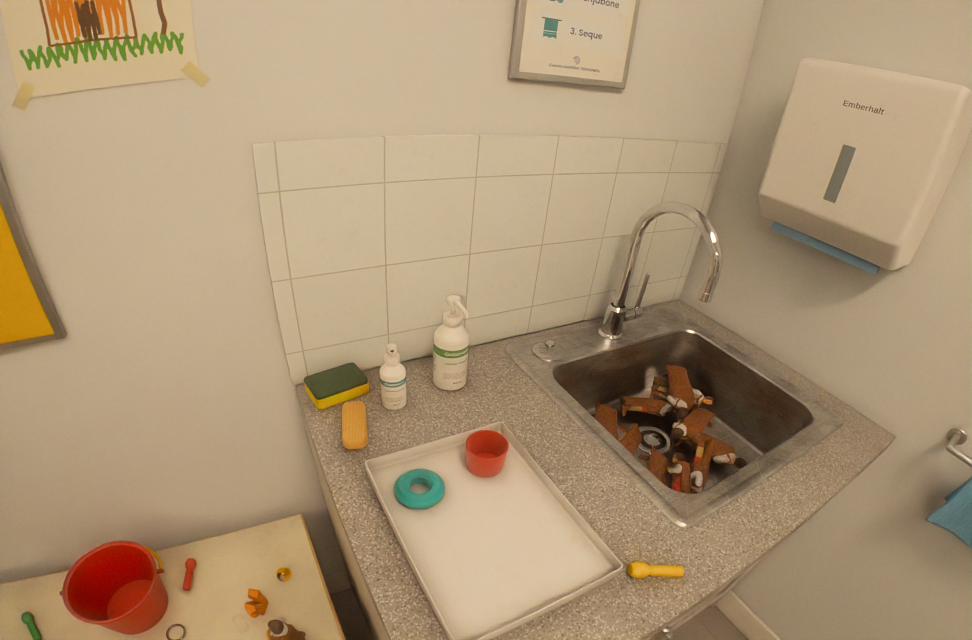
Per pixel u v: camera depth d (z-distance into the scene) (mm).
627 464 696
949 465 699
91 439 659
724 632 1195
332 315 759
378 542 547
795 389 895
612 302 1003
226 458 818
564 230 901
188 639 665
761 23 850
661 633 534
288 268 679
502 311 940
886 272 767
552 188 833
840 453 736
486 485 643
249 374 751
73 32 395
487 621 466
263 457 860
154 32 440
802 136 739
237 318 690
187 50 469
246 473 860
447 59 630
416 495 591
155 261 583
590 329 1045
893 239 645
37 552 700
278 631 609
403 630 449
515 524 588
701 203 1060
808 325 932
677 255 1121
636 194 942
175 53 464
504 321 957
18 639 573
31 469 623
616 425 1009
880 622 824
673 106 874
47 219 482
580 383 986
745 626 1176
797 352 966
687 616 1059
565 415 792
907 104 575
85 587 643
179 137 520
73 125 448
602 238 963
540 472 653
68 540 725
